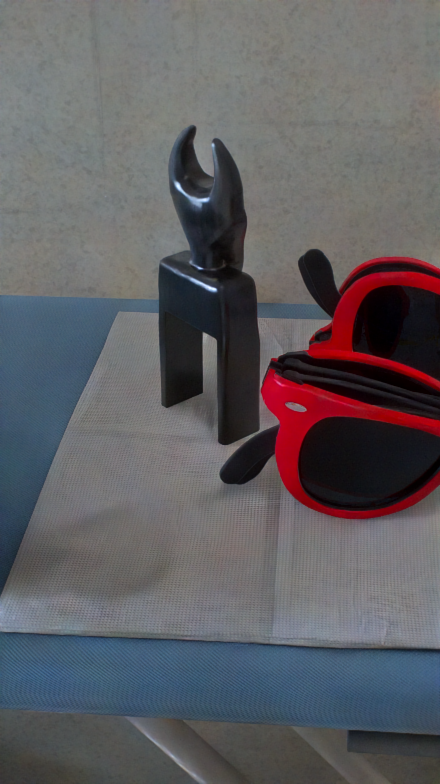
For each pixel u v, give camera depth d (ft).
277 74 2.529
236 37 2.495
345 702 1.507
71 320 2.480
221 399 1.963
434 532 1.786
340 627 1.590
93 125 2.627
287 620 1.603
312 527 1.800
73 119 2.623
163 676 1.532
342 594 1.652
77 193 2.717
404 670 1.531
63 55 2.548
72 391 2.205
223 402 1.965
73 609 1.629
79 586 1.673
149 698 1.529
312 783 3.717
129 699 1.532
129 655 1.561
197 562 1.722
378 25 2.455
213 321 1.901
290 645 1.576
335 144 2.600
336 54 2.495
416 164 2.608
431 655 1.556
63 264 2.818
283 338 2.378
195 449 2.004
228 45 2.505
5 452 2.015
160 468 1.950
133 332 2.401
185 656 1.558
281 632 1.582
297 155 2.621
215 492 1.887
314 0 2.440
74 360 2.317
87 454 1.985
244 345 1.936
